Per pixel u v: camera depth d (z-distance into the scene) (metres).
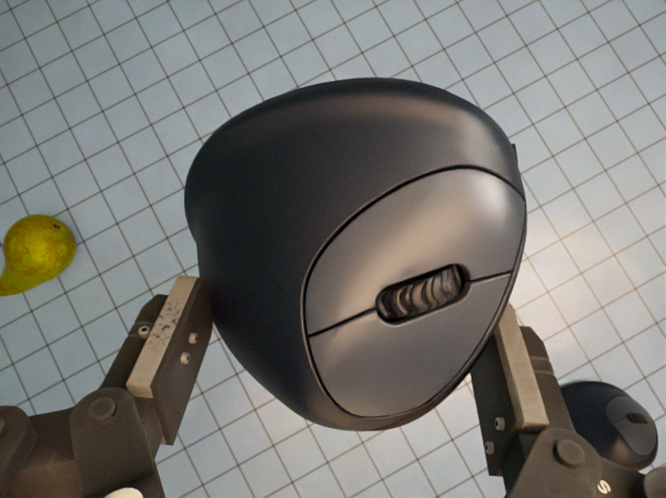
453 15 0.501
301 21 0.504
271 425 0.459
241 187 0.122
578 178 0.479
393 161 0.107
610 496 0.092
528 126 0.486
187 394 0.122
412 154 0.108
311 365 0.108
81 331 0.472
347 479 0.452
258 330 0.117
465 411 0.456
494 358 0.116
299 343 0.109
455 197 0.107
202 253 0.138
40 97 0.500
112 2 0.511
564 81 0.491
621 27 0.496
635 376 0.457
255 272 0.116
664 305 0.464
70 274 0.479
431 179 0.107
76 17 0.509
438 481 0.450
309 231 0.108
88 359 0.469
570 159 0.482
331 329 0.106
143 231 0.482
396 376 0.110
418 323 0.107
